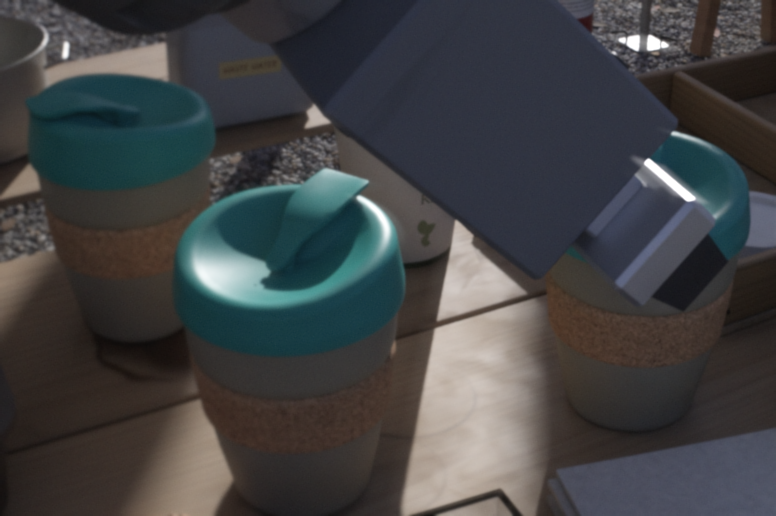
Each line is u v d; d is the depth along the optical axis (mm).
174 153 613
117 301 640
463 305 719
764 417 652
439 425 628
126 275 630
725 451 598
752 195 804
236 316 495
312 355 507
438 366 669
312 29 310
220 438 545
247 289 512
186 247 524
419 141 303
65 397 617
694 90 898
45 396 616
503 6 298
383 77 291
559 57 311
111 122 635
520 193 322
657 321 590
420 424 627
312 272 528
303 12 307
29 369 633
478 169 314
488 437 623
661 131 335
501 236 325
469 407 642
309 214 538
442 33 294
